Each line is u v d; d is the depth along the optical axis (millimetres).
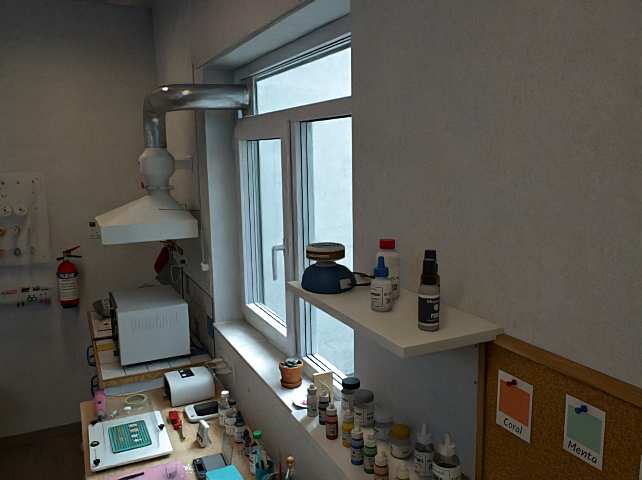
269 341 2412
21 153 3294
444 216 973
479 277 903
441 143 963
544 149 760
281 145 1991
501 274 856
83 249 3515
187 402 2347
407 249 1088
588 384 706
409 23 1019
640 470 653
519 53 786
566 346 754
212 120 2502
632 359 665
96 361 2696
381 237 1174
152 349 2627
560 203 743
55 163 3380
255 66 2228
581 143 705
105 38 3409
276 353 2218
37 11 3234
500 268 857
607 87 665
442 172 968
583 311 724
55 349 3521
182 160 2793
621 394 663
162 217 2624
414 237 1062
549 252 767
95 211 3516
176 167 2782
